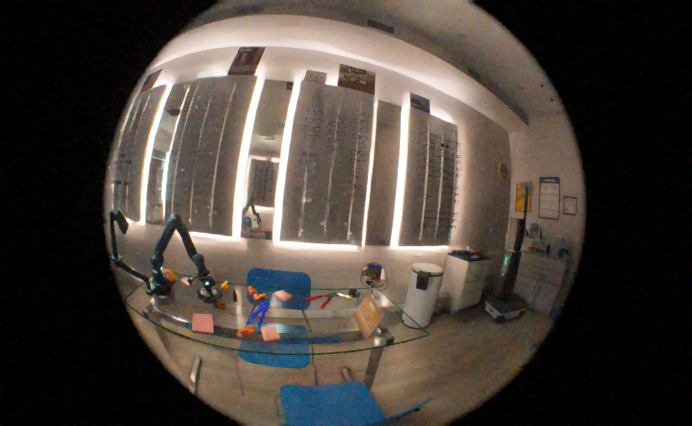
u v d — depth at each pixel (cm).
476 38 128.5
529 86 155.7
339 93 190.5
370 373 83.4
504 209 290.6
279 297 100.3
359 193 202.2
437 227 215.1
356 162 184.6
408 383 107.4
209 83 151.0
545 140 203.4
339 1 123.4
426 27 144.5
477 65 180.2
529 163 249.2
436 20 126.7
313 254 201.9
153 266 59.6
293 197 176.0
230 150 165.5
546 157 207.3
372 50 181.2
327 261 206.3
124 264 31.6
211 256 172.7
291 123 188.3
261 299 95.7
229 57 160.6
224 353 113.4
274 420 58.2
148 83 116.2
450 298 228.7
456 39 147.1
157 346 68.8
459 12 96.4
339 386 69.6
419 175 221.0
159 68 123.3
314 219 191.3
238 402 64.4
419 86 227.3
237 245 180.3
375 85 210.3
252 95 166.7
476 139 260.4
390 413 75.2
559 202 180.7
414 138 217.1
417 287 192.5
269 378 102.1
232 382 83.7
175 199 151.2
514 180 286.3
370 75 200.9
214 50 152.2
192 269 166.2
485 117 268.1
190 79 149.0
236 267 180.6
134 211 132.0
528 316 161.4
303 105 181.6
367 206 215.0
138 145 127.8
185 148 151.1
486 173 269.4
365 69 205.9
